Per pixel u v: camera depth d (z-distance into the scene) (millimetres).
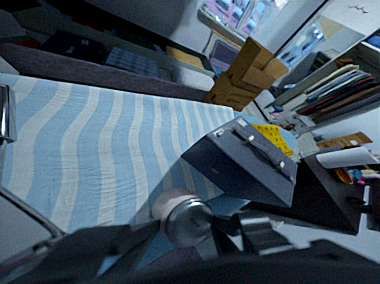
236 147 132
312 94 1828
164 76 1522
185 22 1737
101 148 168
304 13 2004
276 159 161
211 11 1719
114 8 1442
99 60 1136
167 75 1567
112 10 1454
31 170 127
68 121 168
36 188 122
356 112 1773
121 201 147
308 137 3211
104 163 160
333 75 1609
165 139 226
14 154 127
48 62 769
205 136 119
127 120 211
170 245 146
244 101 1319
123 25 1496
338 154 662
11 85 157
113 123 196
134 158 181
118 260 67
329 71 1905
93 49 1053
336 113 1710
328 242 52
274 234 58
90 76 920
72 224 119
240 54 956
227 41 2067
